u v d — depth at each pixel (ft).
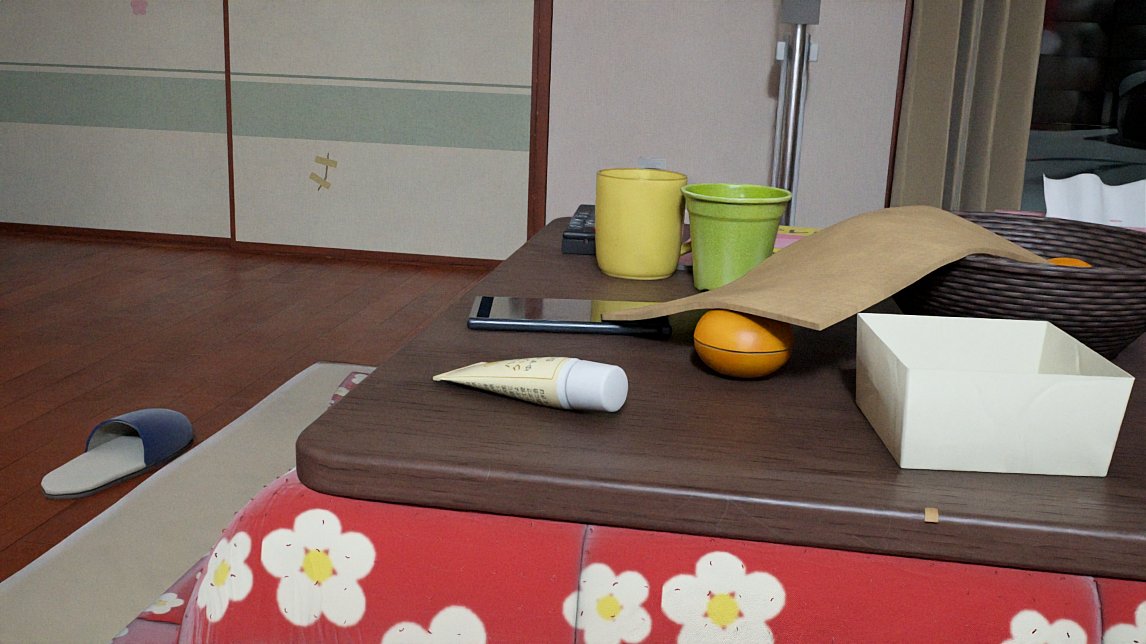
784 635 1.716
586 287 3.141
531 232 9.346
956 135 8.154
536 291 3.068
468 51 9.072
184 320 7.496
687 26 8.713
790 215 8.239
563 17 8.852
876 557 1.744
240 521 1.861
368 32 9.169
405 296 8.415
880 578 1.712
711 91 8.802
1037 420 1.849
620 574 1.756
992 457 1.873
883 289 2.242
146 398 5.930
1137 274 2.322
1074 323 2.402
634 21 8.770
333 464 1.856
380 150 9.392
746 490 1.769
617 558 1.764
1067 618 1.658
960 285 2.446
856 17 8.493
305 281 8.771
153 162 9.881
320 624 1.805
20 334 7.011
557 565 1.770
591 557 1.769
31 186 10.135
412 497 1.847
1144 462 1.957
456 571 1.785
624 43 8.823
